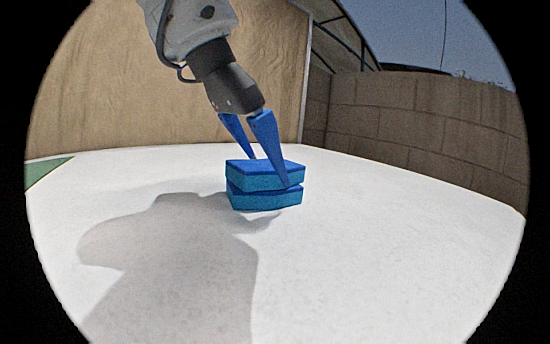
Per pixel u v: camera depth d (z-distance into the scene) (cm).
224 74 13.9
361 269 12.8
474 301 5.6
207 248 13.9
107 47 37.5
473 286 7.2
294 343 6.7
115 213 15.2
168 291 8.7
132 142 58.3
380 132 107.3
